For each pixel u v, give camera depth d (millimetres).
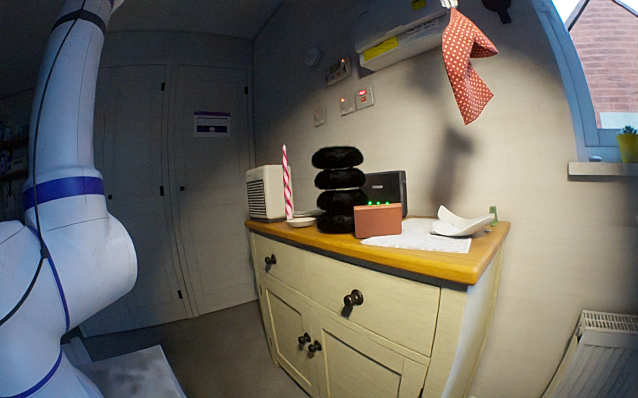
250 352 1147
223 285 1669
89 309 190
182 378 854
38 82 125
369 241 448
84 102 205
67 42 139
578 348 231
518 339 451
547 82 330
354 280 471
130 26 971
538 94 363
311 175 1206
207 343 1201
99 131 1039
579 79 296
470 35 224
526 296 447
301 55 1144
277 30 1331
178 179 1445
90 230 212
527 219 448
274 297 866
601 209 265
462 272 269
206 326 1400
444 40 241
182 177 1463
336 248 482
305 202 1283
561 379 244
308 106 1153
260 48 1572
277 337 927
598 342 186
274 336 937
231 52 1588
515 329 465
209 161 1580
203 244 1575
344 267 493
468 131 557
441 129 626
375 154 855
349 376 537
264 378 936
